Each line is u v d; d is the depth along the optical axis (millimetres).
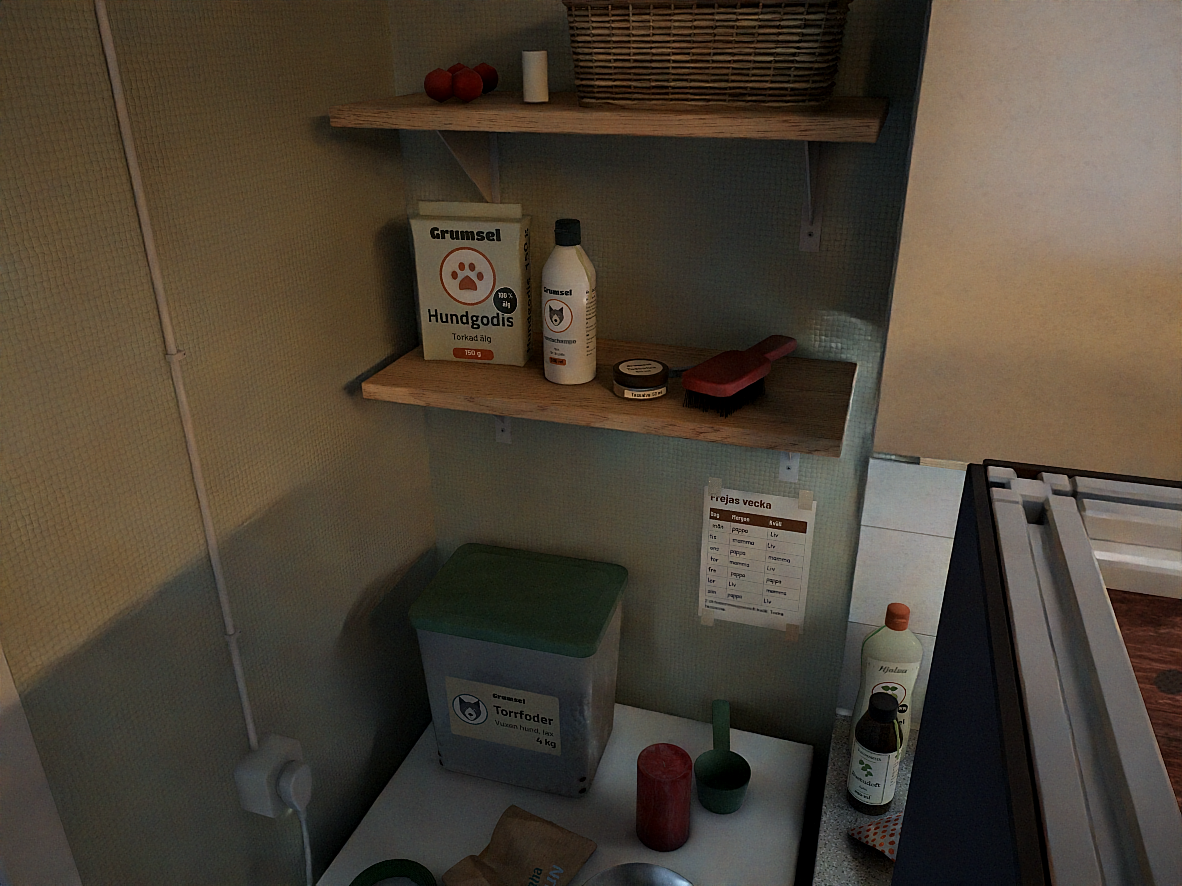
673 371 1068
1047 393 721
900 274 721
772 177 1060
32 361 715
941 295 717
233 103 890
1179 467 712
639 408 987
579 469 1302
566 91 1096
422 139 1178
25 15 674
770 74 830
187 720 939
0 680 708
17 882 747
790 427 938
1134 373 696
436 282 1086
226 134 886
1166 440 707
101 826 845
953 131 669
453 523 1413
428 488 1391
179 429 876
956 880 258
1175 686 367
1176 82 615
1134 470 724
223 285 909
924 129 675
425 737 1345
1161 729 377
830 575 1242
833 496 1195
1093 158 648
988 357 725
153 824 911
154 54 791
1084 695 244
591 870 1133
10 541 717
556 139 1123
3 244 680
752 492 1230
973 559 306
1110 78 626
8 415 701
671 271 1143
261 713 1059
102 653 820
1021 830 196
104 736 835
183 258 853
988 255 695
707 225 1106
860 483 1176
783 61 889
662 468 1259
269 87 936
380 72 1125
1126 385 701
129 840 882
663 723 1367
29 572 737
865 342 1102
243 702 1011
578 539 1351
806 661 1310
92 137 742
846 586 1241
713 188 1086
